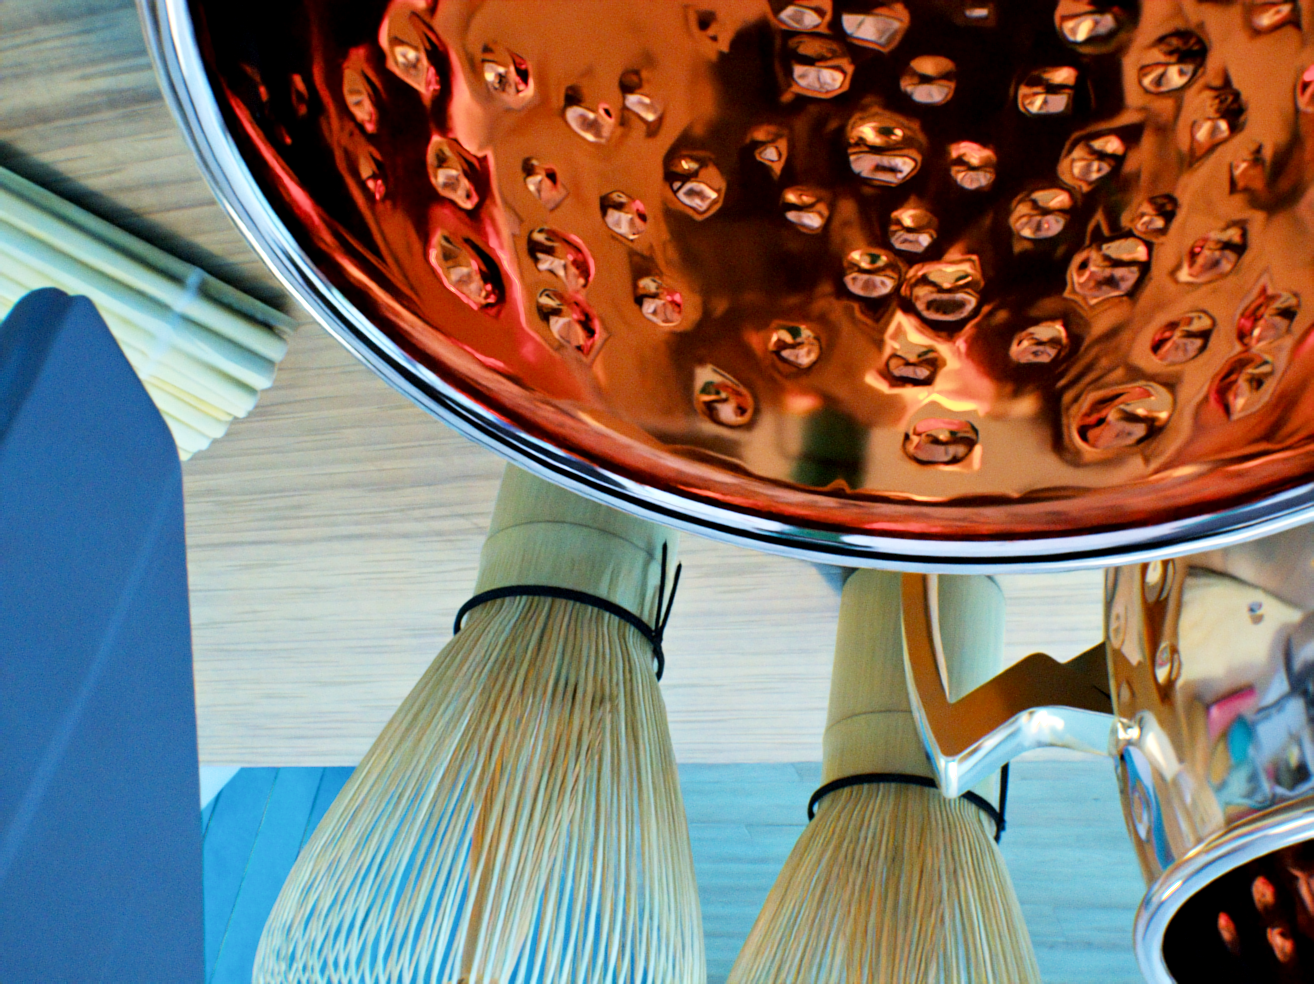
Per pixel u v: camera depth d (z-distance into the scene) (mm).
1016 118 160
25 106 250
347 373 290
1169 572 178
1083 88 159
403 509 322
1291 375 123
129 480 82
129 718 81
